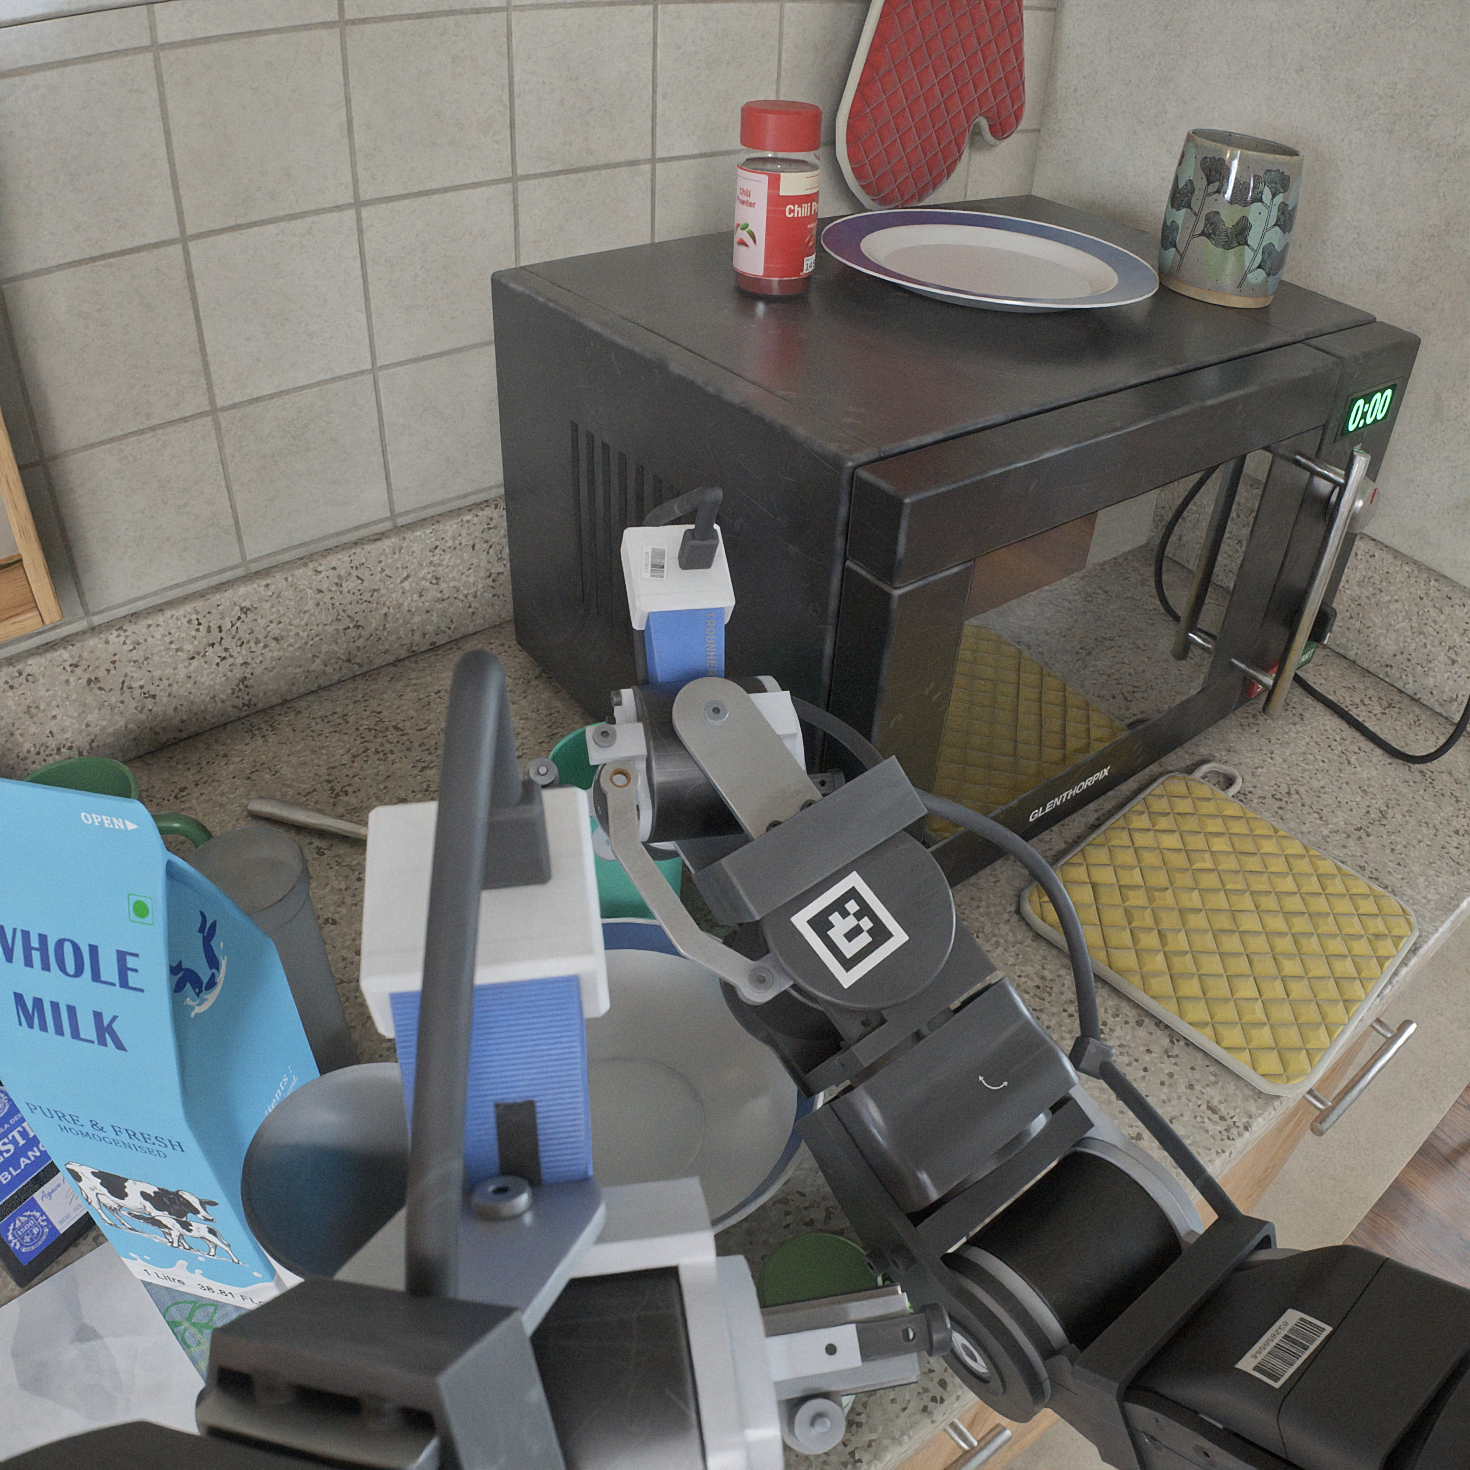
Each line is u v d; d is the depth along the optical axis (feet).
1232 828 2.346
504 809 0.537
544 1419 0.399
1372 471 2.453
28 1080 1.188
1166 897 2.185
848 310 2.062
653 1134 1.764
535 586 2.538
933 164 2.777
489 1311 0.405
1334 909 2.164
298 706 2.608
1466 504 2.559
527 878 0.570
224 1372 0.384
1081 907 2.160
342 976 2.003
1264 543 2.257
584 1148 0.530
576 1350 0.459
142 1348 1.434
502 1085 0.534
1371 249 2.517
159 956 1.114
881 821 1.214
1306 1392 0.777
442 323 2.406
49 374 1.950
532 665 2.762
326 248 2.160
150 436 2.138
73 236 1.848
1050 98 3.086
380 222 2.198
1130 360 1.943
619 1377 0.452
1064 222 2.744
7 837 1.112
